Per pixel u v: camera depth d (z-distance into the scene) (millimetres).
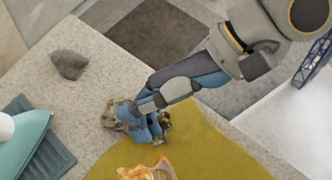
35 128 401
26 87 471
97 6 1749
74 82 475
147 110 336
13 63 1291
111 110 445
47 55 499
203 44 1625
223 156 423
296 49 1623
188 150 427
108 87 472
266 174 409
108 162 418
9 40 1191
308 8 248
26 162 401
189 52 1598
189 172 413
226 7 1750
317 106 1261
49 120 431
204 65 313
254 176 409
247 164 417
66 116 449
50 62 493
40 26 1572
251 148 428
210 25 1685
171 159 421
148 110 336
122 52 501
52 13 1593
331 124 1221
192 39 1631
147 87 346
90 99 462
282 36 276
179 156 423
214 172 413
